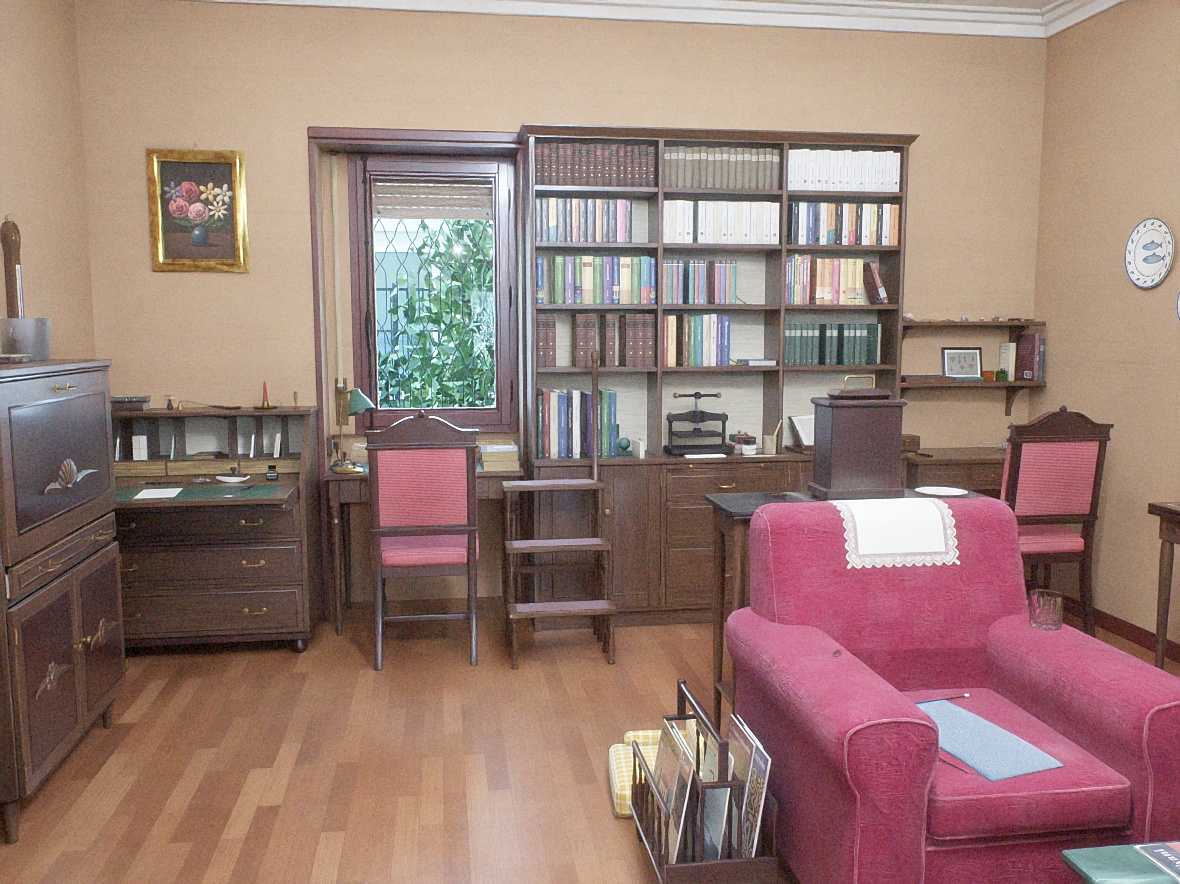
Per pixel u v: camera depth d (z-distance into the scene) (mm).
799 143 4610
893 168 4709
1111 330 4558
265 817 2868
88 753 3301
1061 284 4918
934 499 2904
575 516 4568
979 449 5080
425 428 4010
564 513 4559
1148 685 2246
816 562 2739
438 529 4111
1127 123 4426
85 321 4392
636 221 4781
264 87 4485
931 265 5046
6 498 2598
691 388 4917
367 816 2872
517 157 4844
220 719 3585
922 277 5046
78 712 3075
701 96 4776
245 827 2810
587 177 4509
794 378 4988
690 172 4571
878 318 5001
